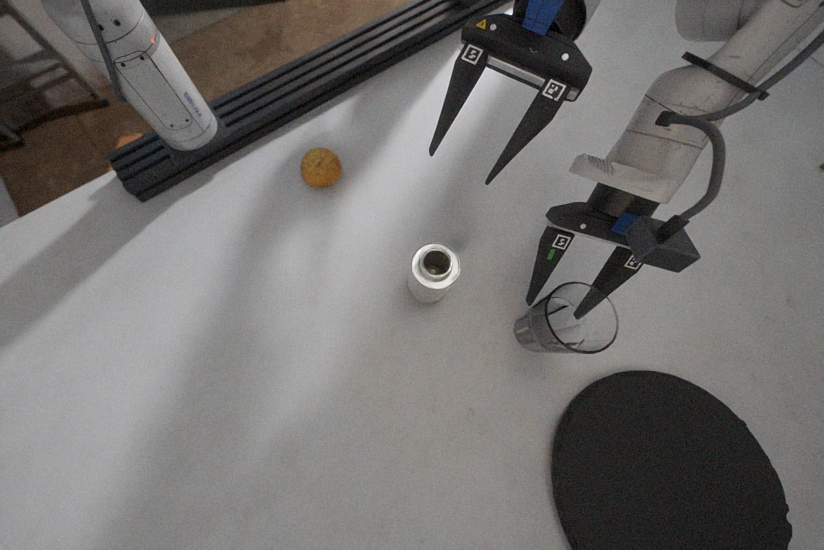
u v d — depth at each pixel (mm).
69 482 406
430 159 573
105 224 521
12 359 452
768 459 420
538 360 465
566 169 572
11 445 418
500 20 292
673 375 456
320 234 522
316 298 488
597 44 673
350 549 389
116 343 462
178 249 509
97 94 1457
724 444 416
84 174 1394
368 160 570
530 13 269
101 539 388
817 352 476
